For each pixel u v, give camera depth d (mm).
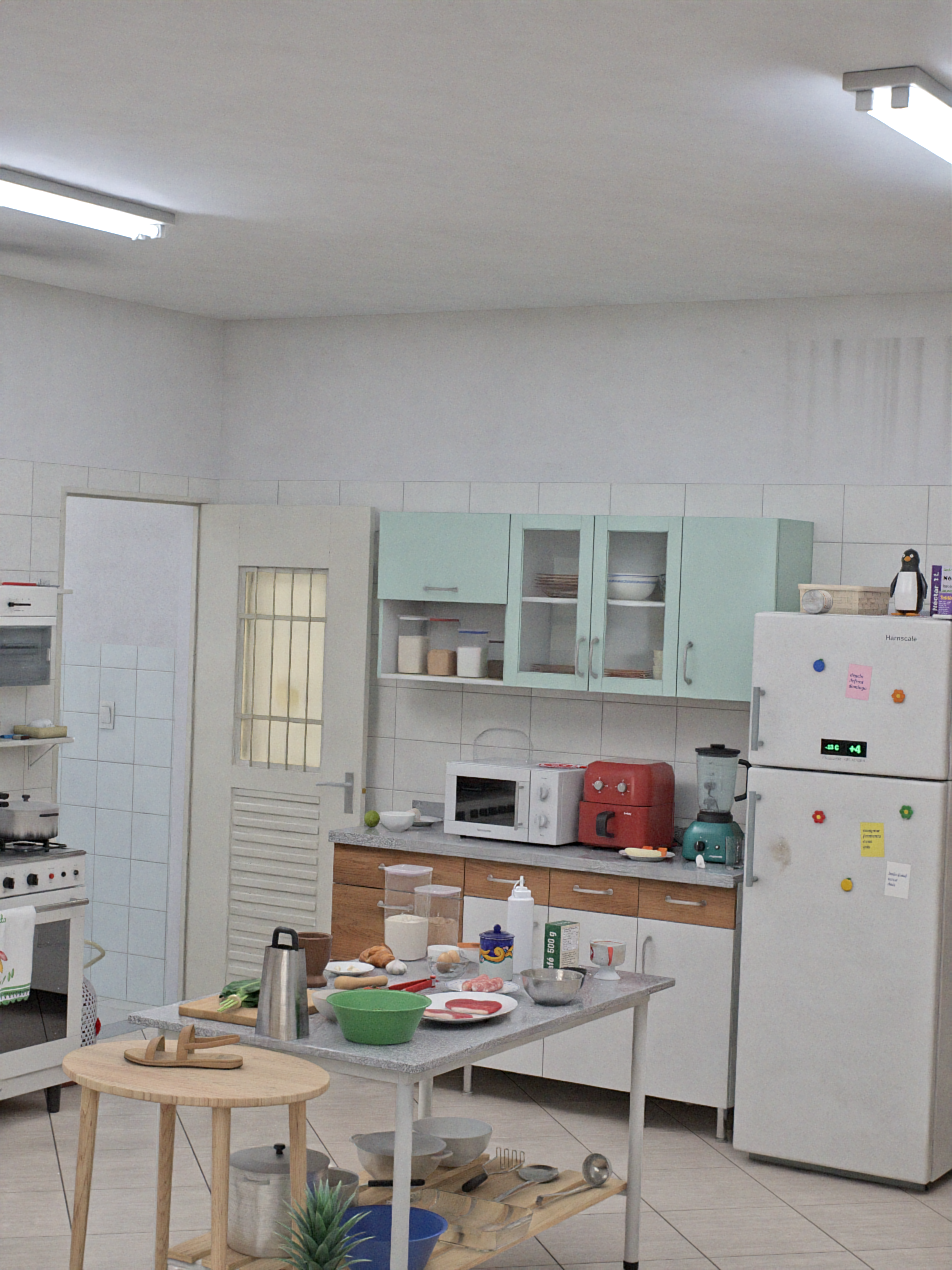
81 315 7835
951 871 6423
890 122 4259
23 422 7595
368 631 8065
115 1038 8138
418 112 4631
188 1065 4481
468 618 7962
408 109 4605
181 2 3806
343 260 6835
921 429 7073
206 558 8484
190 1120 6963
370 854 7556
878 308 7149
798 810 6555
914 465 7085
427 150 5037
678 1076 6934
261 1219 4883
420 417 8093
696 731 7499
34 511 7663
